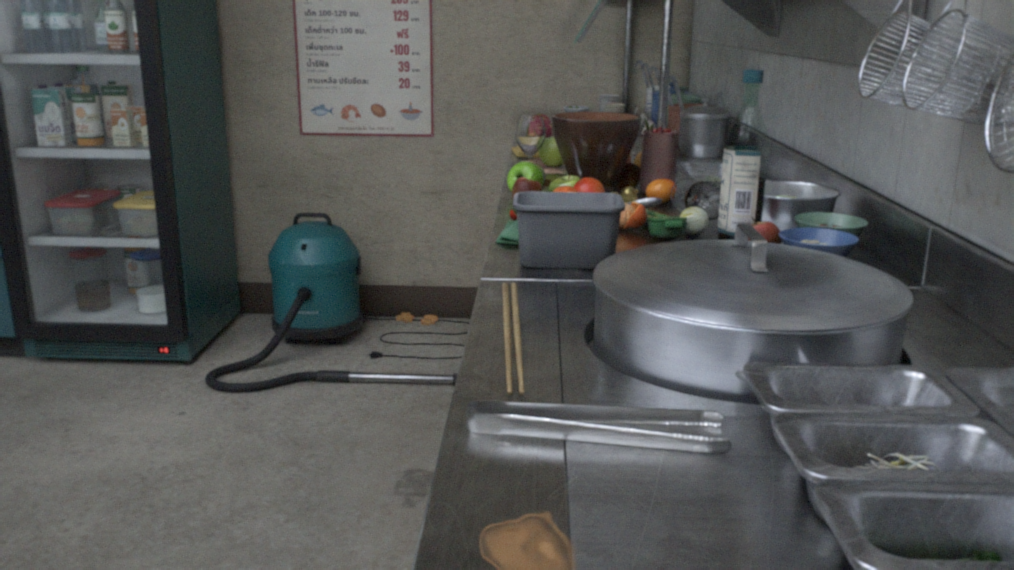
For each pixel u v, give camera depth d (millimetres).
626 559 632
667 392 917
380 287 3742
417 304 3757
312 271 3284
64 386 3037
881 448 707
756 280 960
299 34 3457
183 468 2496
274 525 2222
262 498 2345
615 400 896
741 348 891
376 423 2785
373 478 2453
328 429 2741
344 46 3464
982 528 600
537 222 1337
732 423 848
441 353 3371
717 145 2459
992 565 519
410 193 3622
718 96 2863
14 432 2700
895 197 1425
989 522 599
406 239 3678
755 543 653
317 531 2198
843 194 1628
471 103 3510
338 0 3415
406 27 3434
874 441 707
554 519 682
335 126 3554
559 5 3391
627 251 1131
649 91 3289
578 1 3384
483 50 3450
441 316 3768
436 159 3579
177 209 3065
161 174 2966
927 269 1271
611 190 1865
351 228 3674
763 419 857
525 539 655
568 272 1347
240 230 3696
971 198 1175
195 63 3188
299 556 2095
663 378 940
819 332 877
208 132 3327
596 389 922
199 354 3336
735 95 2613
